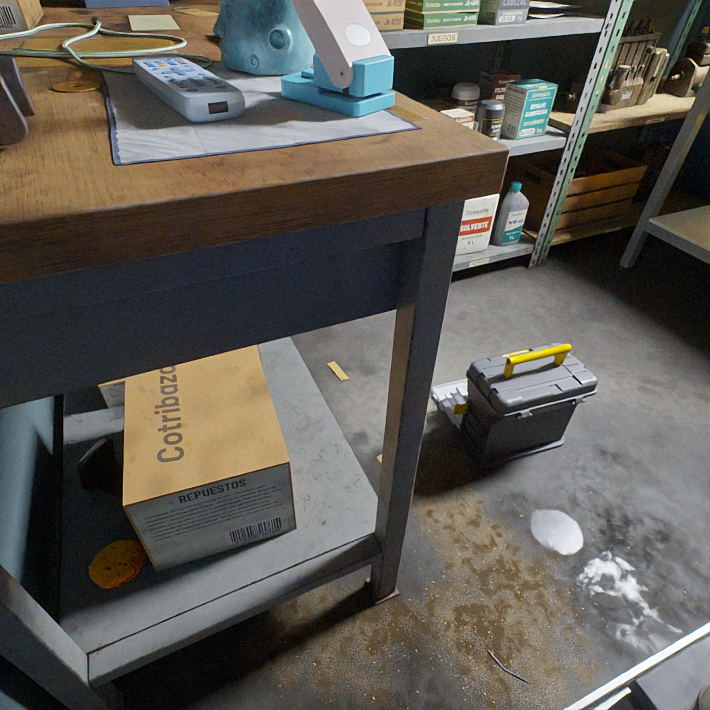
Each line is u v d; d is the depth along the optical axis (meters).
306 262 0.461
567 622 0.948
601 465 1.228
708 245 1.630
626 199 2.046
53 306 0.349
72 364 0.428
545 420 1.186
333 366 1.490
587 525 1.102
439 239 0.454
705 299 1.798
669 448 1.273
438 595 0.980
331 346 1.567
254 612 0.781
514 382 1.098
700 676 0.490
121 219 0.310
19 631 0.559
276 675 0.873
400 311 0.534
